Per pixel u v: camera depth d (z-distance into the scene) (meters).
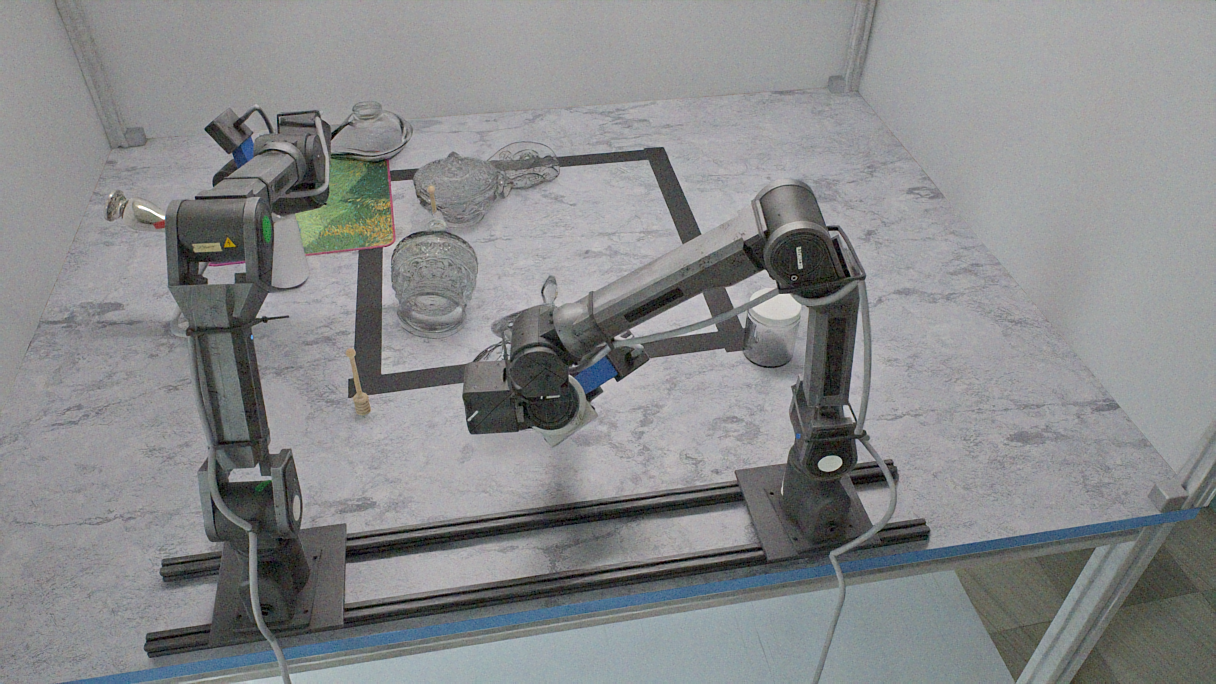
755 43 1.920
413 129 1.857
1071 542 1.188
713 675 1.630
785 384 1.322
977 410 1.288
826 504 1.037
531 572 1.081
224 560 1.057
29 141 1.440
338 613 1.007
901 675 1.635
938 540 1.122
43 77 1.517
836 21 1.920
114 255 1.531
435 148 1.802
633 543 1.113
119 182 1.697
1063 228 1.374
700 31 1.880
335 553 1.066
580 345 0.908
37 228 1.433
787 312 1.295
